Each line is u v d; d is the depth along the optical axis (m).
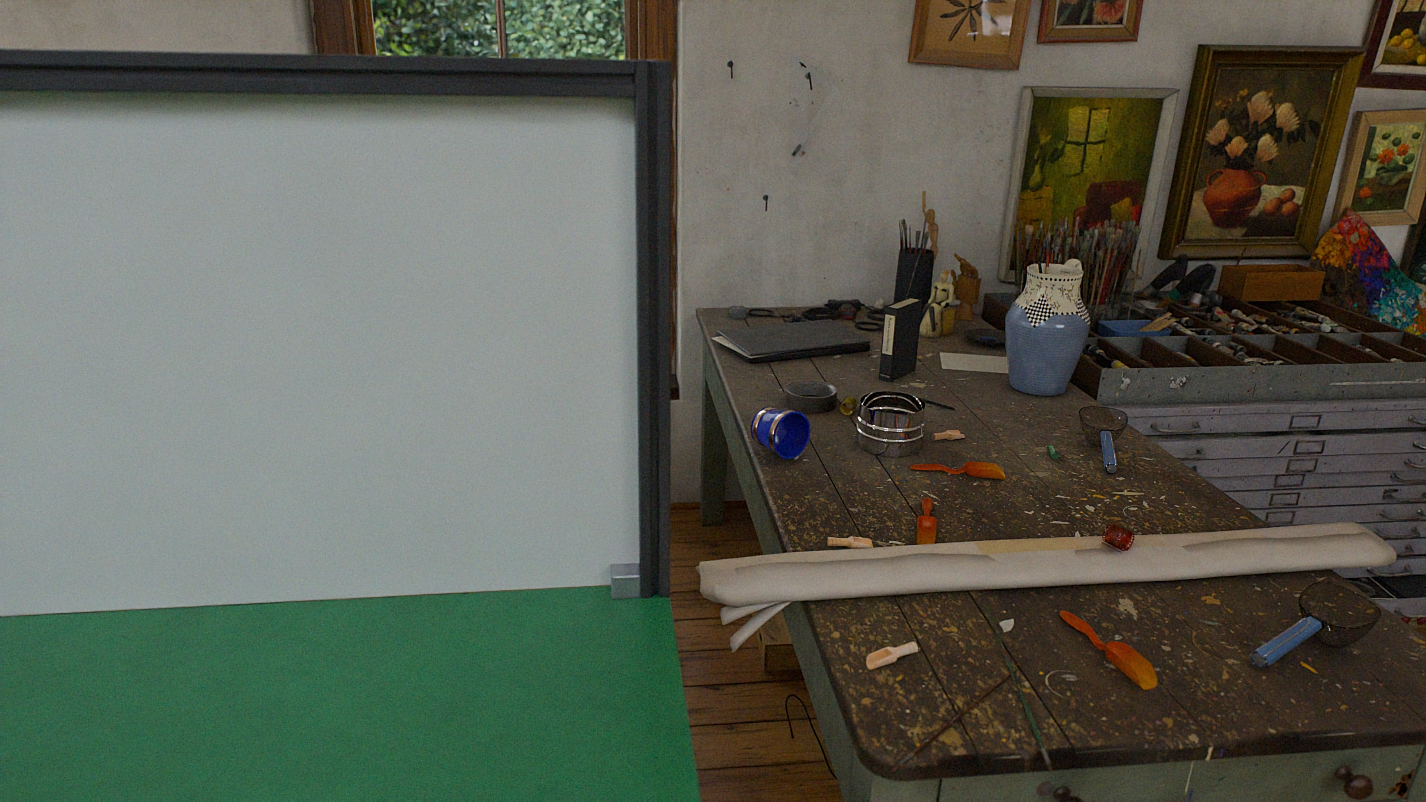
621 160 1.119
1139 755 1.188
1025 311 2.312
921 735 1.196
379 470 1.221
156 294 1.107
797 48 2.894
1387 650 1.386
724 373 2.496
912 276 2.949
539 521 1.276
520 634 1.212
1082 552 1.564
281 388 1.166
